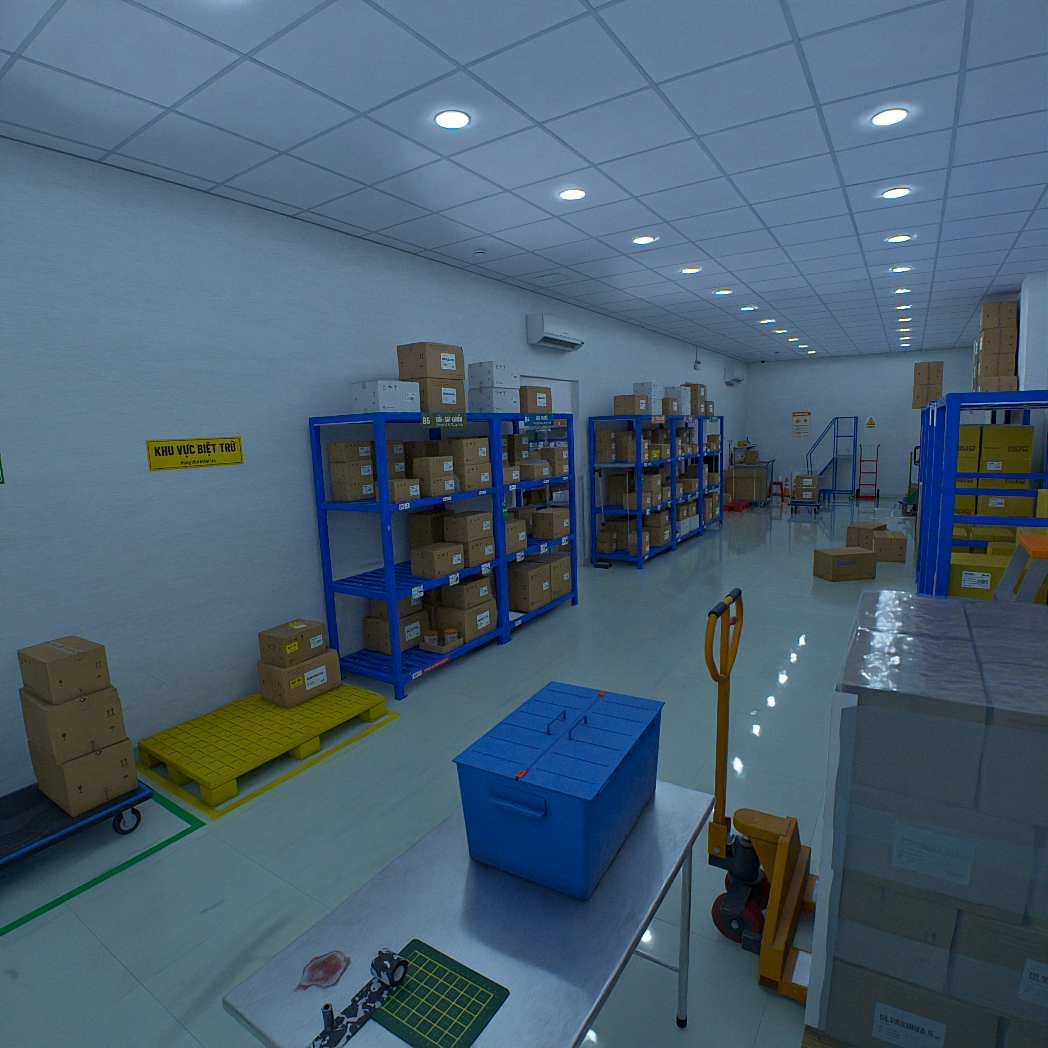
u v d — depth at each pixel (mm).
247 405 3839
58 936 2091
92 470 3096
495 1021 1001
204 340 3570
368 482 4415
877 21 2129
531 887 1321
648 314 8138
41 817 2516
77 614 3067
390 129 2901
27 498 2850
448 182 3585
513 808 1285
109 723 2641
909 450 13317
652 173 3550
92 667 2608
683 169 3500
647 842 1455
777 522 10860
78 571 3063
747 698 3925
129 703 3309
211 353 3613
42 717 2469
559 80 2536
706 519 10119
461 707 3974
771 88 2619
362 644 4785
